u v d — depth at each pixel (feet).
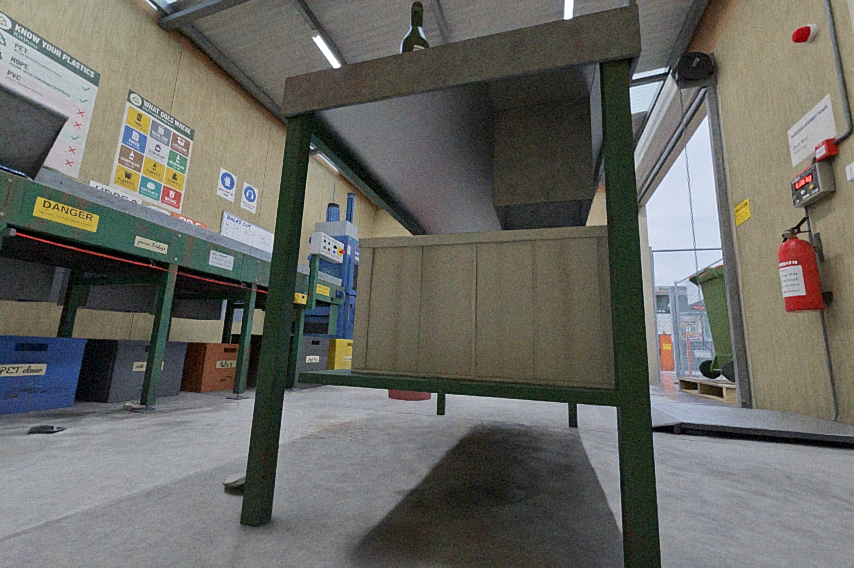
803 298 6.486
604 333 2.053
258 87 13.810
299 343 9.135
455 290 2.362
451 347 2.303
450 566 1.917
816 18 6.699
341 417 5.833
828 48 6.433
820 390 6.753
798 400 7.343
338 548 2.045
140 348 6.790
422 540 2.167
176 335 11.008
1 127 4.077
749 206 8.947
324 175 18.665
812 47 6.809
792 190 7.097
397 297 2.471
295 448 3.983
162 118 10.701
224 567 1.830
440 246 2.448
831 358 6.482
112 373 6.355
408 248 2.513
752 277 8.882
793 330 7.456
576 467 3.711
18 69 7.759
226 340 9.766
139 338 9.999
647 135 13.555
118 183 9.559
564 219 3.168
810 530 2.506
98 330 9.081
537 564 1.967
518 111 2.710
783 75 7.631
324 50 11.672
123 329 9.622
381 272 2.539
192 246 6.383
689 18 11.269
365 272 2.575
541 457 4.021
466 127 2.987
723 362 12.403
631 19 2.073
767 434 5.258
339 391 9.204
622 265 1.906
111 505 2.456
